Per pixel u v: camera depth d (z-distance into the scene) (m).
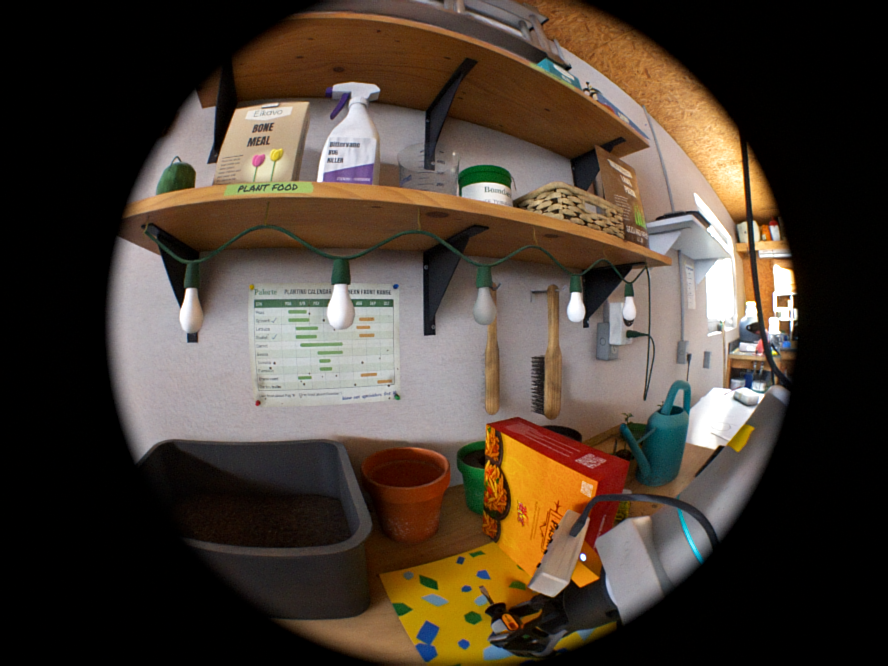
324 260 0.487
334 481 0.435
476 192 0.455
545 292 0.703
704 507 0.109
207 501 0.308
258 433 0.434
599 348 0.785
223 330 0.408
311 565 0.194
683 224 0.740
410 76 0.428
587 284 0.759
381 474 0.482
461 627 0.217
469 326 0.614
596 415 0.816
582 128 0.577
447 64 0.396
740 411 0.792
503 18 0.636
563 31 0.689
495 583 0.301
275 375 0.451
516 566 0.334
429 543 0.405
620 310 0.710
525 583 0.293
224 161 0.285
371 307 0.525
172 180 0.200
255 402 0.433
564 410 0.748
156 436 0.323
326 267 0.489
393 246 0.508
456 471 0.609
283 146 0.319
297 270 0.466
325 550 0.196
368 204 0.299
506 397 0.660
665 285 1.023
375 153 0.374
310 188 0.258
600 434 0.801
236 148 0.290
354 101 0.366
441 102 0.500
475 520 0.472
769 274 1.997
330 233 0.398
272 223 0.319
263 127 0.302
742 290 2.294
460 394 0.609
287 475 0.412
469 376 0.617
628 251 0.498
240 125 0.286
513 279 0.660
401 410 0.554
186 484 0.308
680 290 1.094
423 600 0.269
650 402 0.988
